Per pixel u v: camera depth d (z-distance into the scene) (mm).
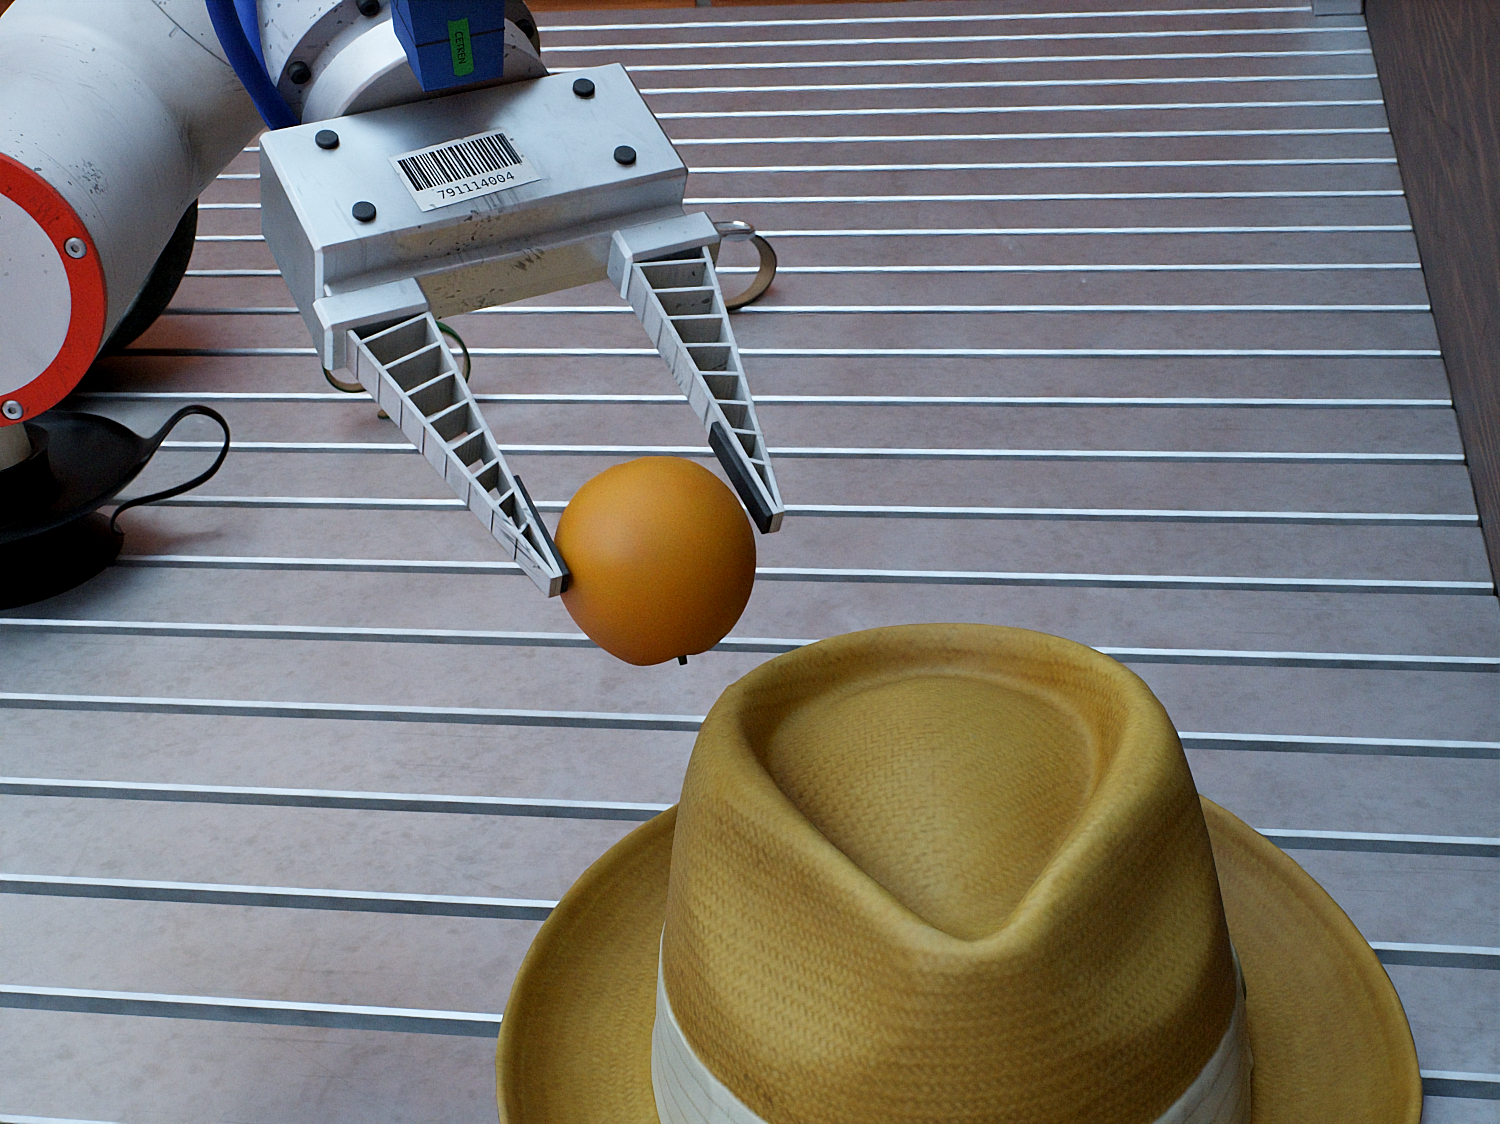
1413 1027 671
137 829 816
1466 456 1005
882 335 1176
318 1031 707
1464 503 963
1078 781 631
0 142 570
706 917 611
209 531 1029
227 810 822
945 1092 559
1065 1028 559
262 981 732
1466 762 792
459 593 958
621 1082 671
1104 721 644
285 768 845
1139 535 959
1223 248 1251
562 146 598
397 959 737
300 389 1169
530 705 872
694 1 2176
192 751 860
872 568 951
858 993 566
